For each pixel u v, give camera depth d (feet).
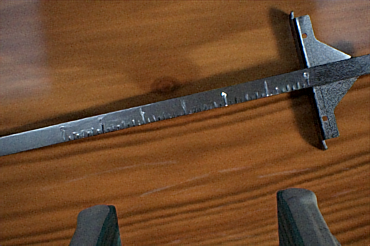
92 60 1.203
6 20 1.213
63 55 1.204
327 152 1.180
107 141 1.181
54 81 1.196
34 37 1.209
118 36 1.210
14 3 1.218
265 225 1.160
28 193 1.166
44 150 1.177
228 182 1.171
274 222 1.161
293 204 0.635
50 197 1.165
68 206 1.163
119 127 1.153
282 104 1.193
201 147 1.180
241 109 1.191
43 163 1.174
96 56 1.204
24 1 1.219
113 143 1.180
